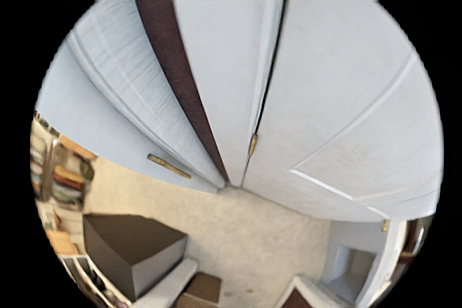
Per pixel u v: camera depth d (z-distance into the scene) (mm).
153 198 1221
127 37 63
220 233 1118
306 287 616
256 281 904
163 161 255
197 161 425
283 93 137
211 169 619
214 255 1029
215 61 112
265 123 208
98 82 70
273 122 196
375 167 135
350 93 85
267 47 87
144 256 436
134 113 142
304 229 1105
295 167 313
